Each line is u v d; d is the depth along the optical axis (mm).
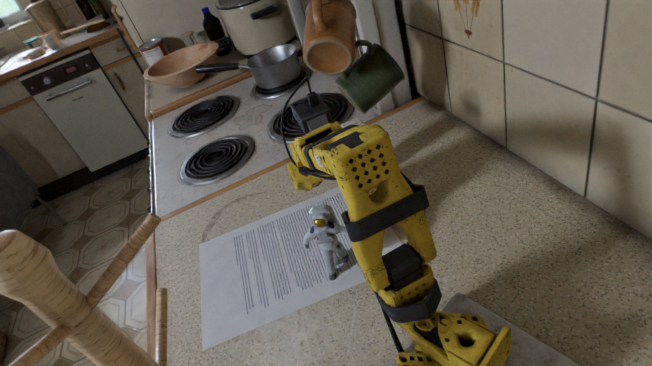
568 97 499
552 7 462
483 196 609
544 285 475
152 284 659
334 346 489
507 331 350
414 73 862
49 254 230
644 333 406
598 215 527
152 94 1375
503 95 617
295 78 1137
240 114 1097
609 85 438
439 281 518
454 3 626
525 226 546
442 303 494
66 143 2810
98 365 267
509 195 596
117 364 270
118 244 2360
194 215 774
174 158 1008
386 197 349
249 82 1256
